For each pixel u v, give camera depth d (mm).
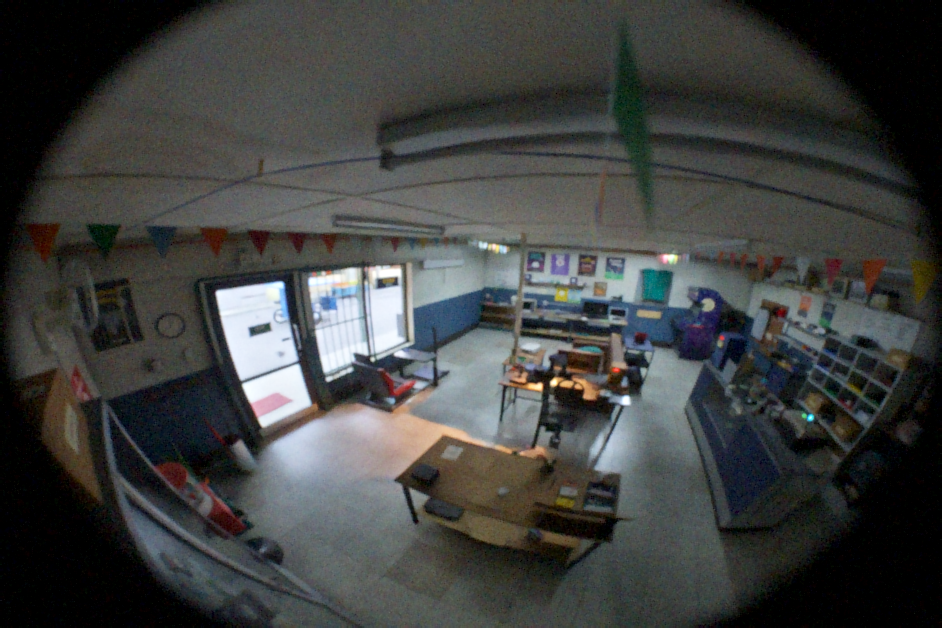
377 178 713
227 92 174
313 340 2850
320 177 646
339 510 1537
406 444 2530
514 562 1148
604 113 248
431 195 995
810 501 892
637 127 118
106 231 404
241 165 442
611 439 2561
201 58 97
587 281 5878
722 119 187
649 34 109
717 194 564
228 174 480
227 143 317
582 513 893
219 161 387
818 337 2187
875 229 331
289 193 789
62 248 609
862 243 518
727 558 761
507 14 115
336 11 94
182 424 1486
